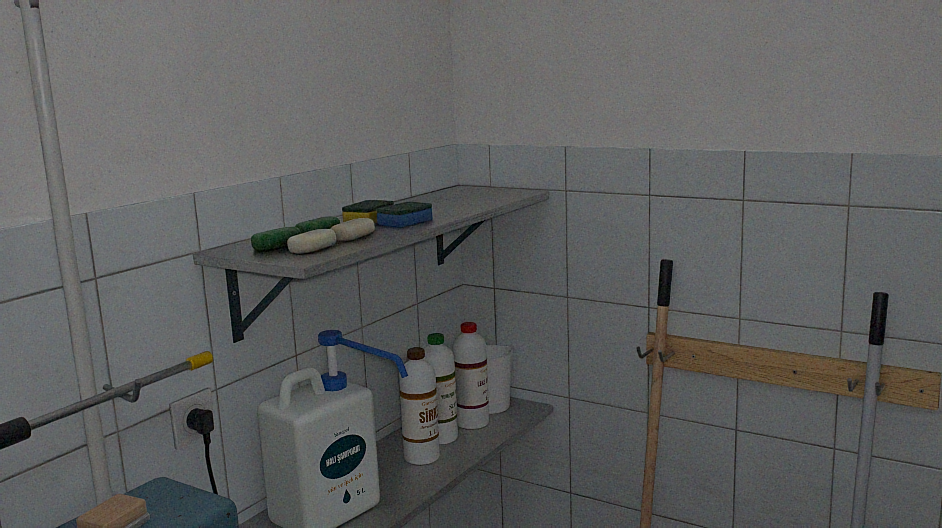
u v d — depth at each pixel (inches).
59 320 50.48
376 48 72.49
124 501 50.09
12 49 47.06
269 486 62.35
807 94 65.71
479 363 77.11
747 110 68.32
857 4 62.59
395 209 64.44
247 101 61.28
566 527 86.04
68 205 49.19
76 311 50.15
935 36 60.43
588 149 75.97
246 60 60.86
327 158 68.72
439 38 79.82
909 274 64.33
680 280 74.03
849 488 70.16
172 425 57.79
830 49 64.18
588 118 75.68
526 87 78.24
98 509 49.30
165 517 50.97
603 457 81.98
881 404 67.41
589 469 83.11
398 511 64.70
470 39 80.26
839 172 65.39
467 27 80.15
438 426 75.11
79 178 51.06
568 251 79.21
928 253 63.34
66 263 49.45
